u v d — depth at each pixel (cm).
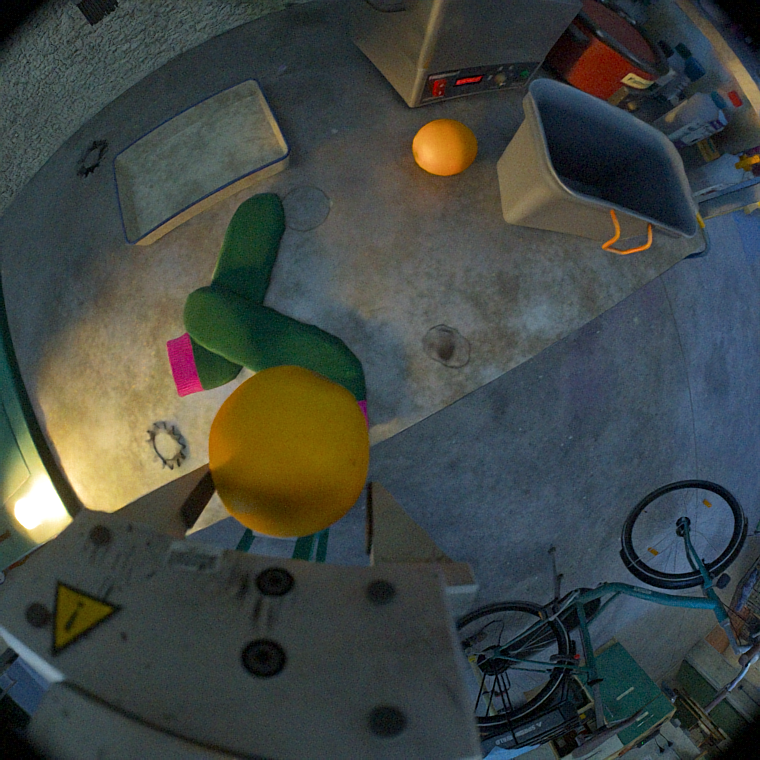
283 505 9.6
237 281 30.8
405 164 31.4
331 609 5.2
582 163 28.2
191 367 31.1
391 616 5.1
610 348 128.6
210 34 25.7
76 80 17.9
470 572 8.3
